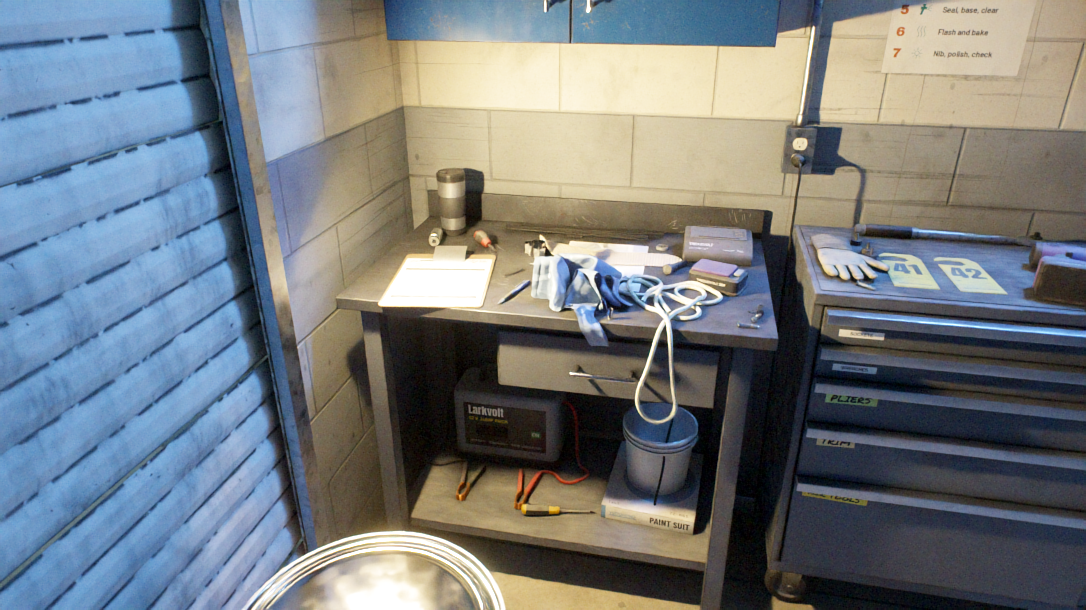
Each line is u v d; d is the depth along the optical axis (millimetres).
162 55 1038
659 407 2048
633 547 1840
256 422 1321
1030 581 1662
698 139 1876
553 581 1993
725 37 1463
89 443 960
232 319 1238
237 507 1294
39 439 886
